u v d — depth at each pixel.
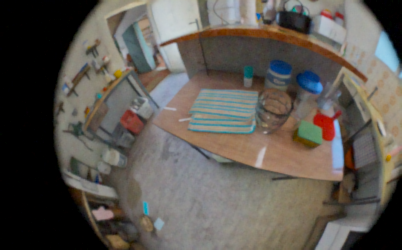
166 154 0.985
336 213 0.342
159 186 0.762
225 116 0.332
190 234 0.473
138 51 1.880
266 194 0.716
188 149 1.018
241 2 0.231
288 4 0.850
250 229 0.519
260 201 0.683
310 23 0.291
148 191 0.705
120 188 0.622
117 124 0.984
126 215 0.390
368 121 0.295
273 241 0.390
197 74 0.534
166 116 0.367
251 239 0.445
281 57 0.364
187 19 1.024
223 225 0.561
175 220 0.554
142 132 1.176
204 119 0.334
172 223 0.525
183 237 0.435
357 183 0.310
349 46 0.569
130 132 1.188
